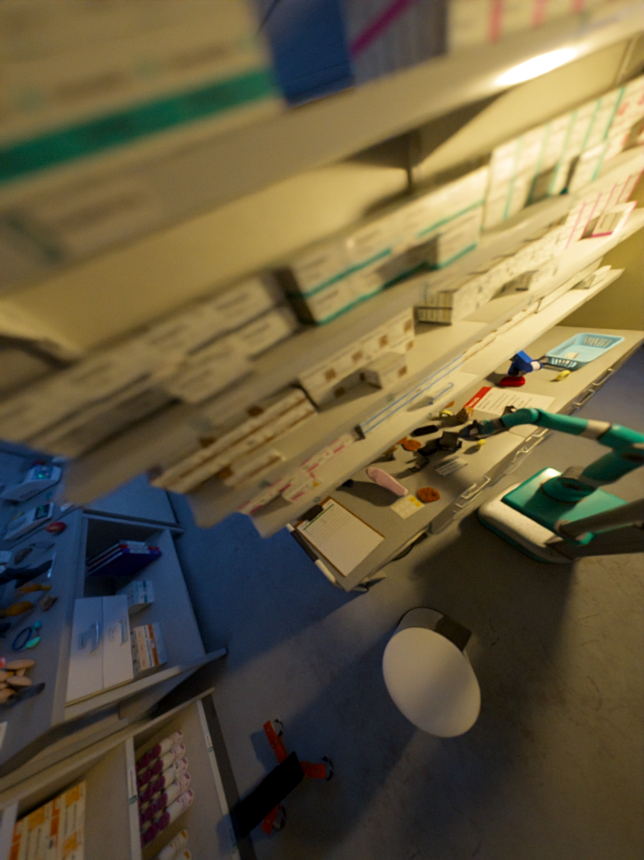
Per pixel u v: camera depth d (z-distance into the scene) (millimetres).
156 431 357
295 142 227
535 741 953
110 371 326
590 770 879
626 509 580
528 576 1295
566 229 760
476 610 1266
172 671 1178
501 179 482
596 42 334
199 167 204
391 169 488
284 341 444
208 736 1171
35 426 317
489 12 288
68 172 184
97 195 184
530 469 1675
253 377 383
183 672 1228
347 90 1201
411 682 795
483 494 1657
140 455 330
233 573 1821
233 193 225
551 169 541
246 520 2121
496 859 823
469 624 1238
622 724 921
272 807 907
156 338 333
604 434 622
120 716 1276
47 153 175
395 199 529
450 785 944
